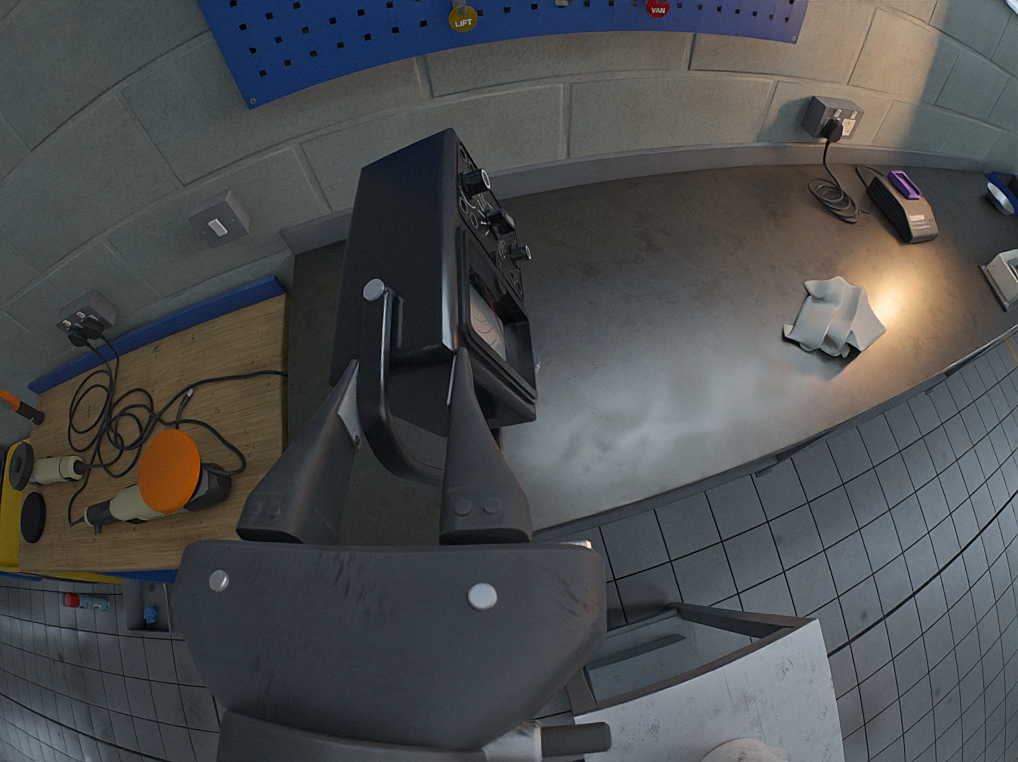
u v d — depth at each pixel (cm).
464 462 11.4
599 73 58.6
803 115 69.4
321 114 54.2
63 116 33.5
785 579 118.6
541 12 45.4
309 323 67.8
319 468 12.2
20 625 108.7
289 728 5.2
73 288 60.5
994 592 92.9
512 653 7.1
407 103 57.0
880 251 68.2
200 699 107.0
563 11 45.7
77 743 83.3
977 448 125.3
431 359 15.9
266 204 65.1
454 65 53.1
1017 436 122.3
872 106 66.2
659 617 107.5
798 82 61.7
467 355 16.0
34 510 59.0
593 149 72.8
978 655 82.1
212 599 7.9
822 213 73.2
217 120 48.2
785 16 46.0
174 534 59.9
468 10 41.8
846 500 127.5
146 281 68.6
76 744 82.8
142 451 67.6
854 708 90.4
